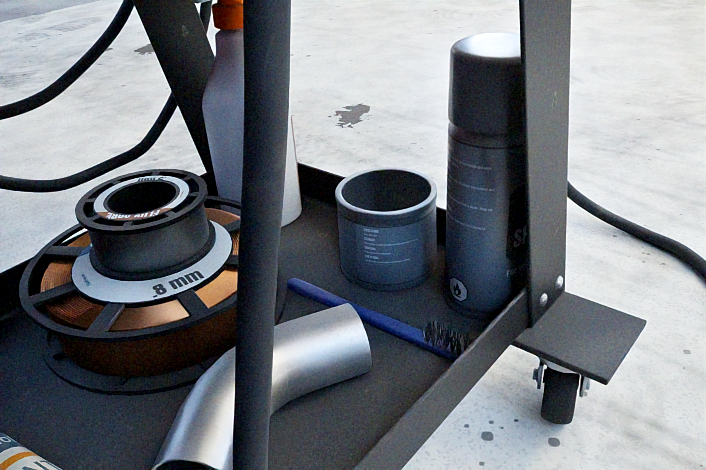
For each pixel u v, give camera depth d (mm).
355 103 1257
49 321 454
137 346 458
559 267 512
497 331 456
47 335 520
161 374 479
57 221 926
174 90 621
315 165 1032
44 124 1261
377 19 1805
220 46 580
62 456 419
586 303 525
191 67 628
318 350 431
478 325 504
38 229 910
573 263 764
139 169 1059
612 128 1085
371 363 447
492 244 473
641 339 647
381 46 1578
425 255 544
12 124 1271
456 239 488
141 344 457
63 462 415
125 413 448
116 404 456
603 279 734
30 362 499
